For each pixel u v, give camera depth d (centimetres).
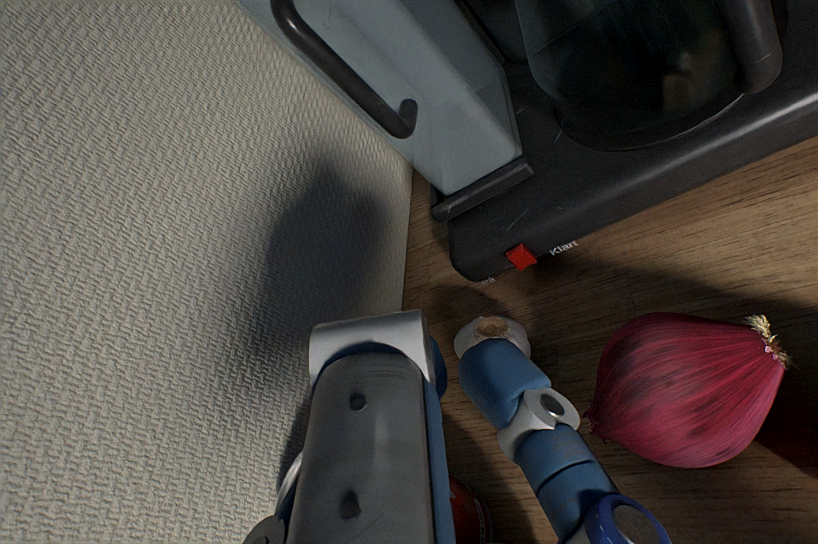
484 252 36.6
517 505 30.7
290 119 42.2
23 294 23.7
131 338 27.0
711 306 28.5
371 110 28.5
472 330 33.5
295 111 43.0
